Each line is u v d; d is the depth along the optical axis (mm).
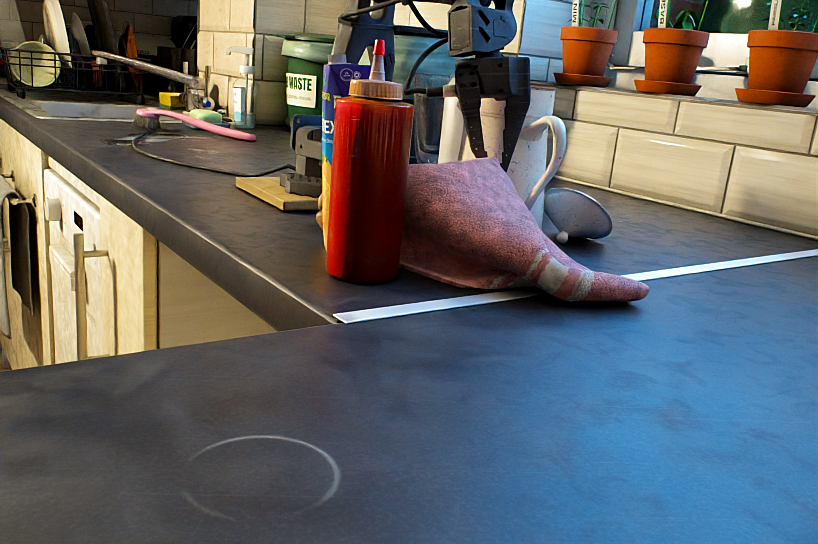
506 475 315
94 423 326
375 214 549
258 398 364
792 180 940
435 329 483
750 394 425
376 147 534
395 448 329
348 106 532
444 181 589
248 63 1572
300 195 827
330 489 293
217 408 350
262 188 848
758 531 292
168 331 949
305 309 514
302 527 268
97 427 323
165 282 928
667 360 466
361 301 525
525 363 440
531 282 561
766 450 359
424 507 287
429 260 625
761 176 972
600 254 738
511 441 345
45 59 1863
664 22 1068
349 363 416
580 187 1189
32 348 1722
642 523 290
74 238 1013
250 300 591
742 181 994
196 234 683
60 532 253
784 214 952
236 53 1702
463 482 307
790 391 435
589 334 501
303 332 456
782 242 888
